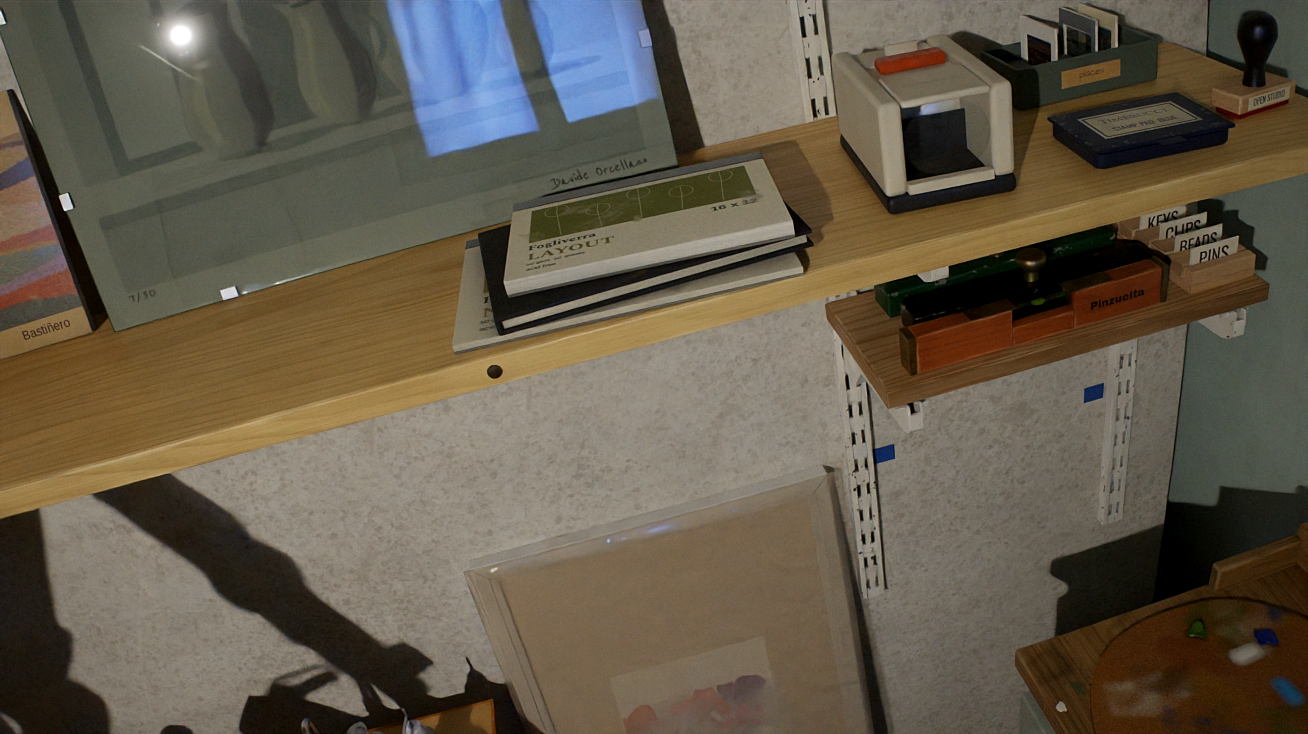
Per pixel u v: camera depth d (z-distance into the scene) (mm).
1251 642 752
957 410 948
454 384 556
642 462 915
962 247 567
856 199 627
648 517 936
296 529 889
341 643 966
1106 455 1002
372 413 557
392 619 961
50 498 548
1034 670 789
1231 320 740
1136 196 569
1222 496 1068
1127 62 694
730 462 932
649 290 561
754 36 735
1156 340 948
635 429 895
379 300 645
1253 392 966
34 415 613
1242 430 1001
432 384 554
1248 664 736
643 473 921
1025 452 991
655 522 927
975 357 737
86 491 550
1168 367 969
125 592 893
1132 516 1070
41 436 586
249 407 560
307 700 999
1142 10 771
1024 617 1122
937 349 726
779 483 938
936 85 574
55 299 695
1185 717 712
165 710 976
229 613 925
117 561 874
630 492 930
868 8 737
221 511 866
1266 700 705
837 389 906
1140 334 738
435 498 897
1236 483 1035
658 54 730
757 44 738
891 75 616
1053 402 964
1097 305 734
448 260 676
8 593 872
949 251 567
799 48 732
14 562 856
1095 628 810
